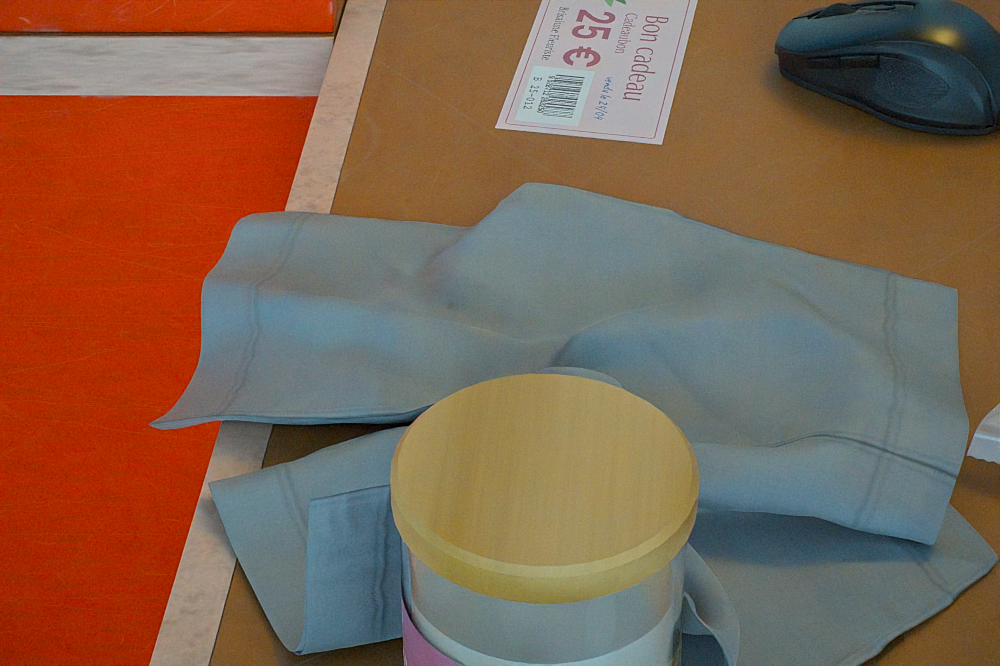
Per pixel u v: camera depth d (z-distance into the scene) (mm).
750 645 651
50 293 1041
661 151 878
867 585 669
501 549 540
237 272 801
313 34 955
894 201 848
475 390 591
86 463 1107
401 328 750
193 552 687
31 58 959
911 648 653
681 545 556
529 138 886
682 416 737
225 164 995
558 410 584
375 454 707
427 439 574
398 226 830
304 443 730
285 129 983
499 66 932
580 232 807
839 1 979
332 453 710
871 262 815
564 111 902
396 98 911
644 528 546
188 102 975
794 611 662
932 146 881
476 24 962
